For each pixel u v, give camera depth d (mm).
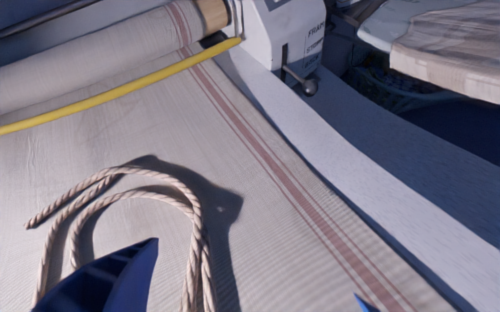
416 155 255
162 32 460
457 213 225
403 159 253
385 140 269
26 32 547
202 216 206
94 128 411
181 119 382
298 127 281
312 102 398
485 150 724
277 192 206
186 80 453
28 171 352
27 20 511
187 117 382
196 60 442
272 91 364
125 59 454
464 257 161
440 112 804
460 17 355
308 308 147
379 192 179
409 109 803
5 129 406
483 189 237
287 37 391
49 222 250
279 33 389
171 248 189
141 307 54
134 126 397
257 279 156
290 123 295
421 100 733
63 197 286
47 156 378
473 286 155
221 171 275
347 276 153
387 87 740
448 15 362
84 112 446
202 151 316
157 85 464
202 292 158
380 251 159
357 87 921
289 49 403
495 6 366
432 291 151
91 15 569
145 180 299
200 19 466
